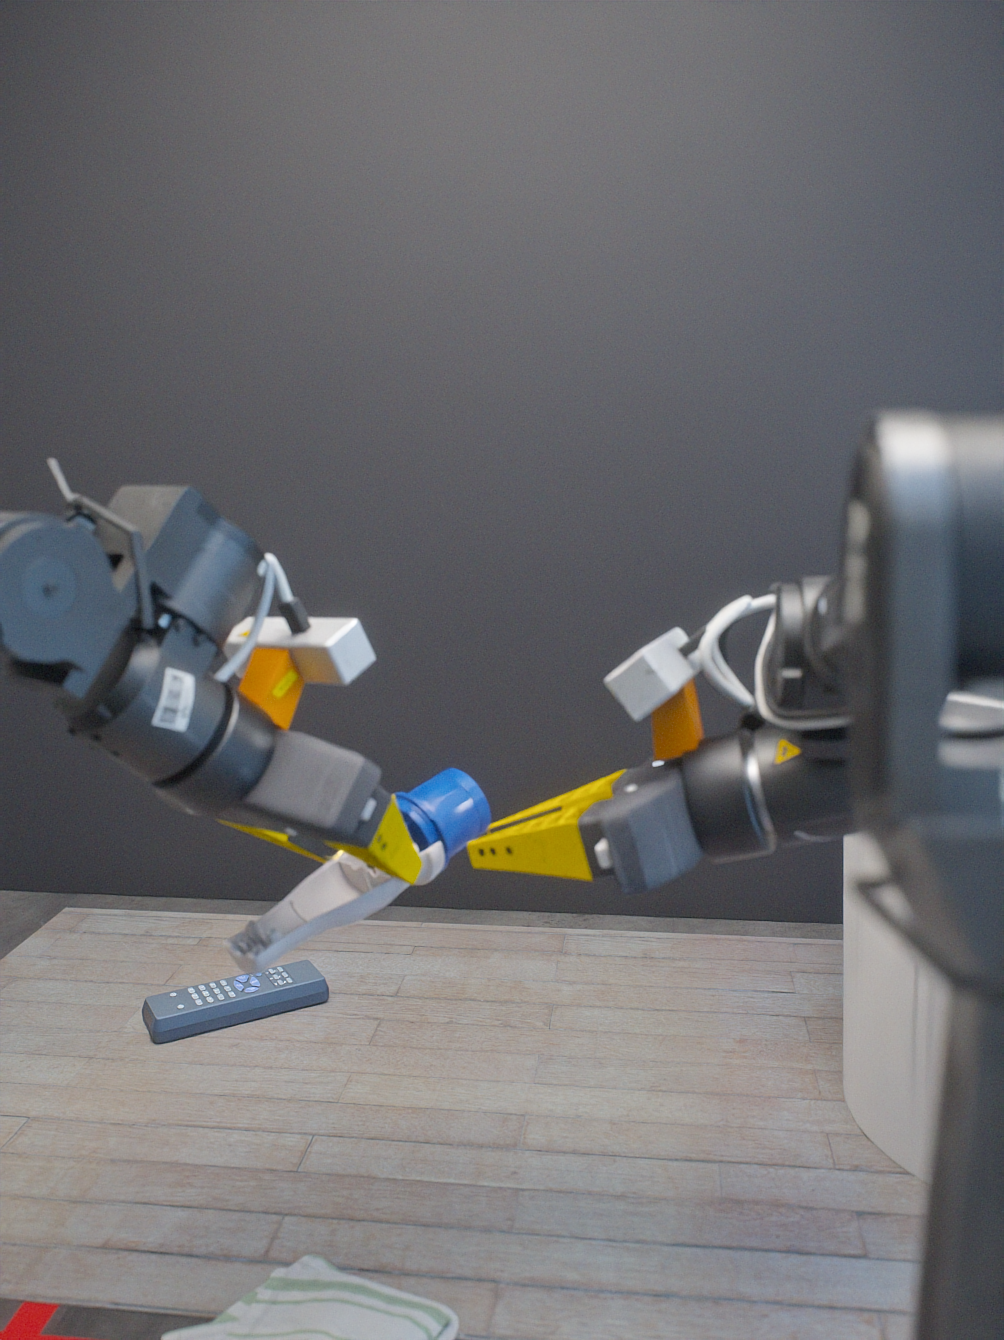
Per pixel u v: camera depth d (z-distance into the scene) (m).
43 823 1.232
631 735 1.132
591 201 1.041
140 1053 0.917
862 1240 0.696
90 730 0.522
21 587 0.458
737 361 1.052
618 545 1.098
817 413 1.052
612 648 1.118
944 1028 0.247
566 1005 0.986
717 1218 0.717
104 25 1.065
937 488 0.224
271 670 0.597
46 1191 0.750
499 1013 0.973
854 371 1.041
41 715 1.208
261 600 0.591
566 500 1.096
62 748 1.213
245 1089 0.865
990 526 0.222
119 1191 0.750
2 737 1.219
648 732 1.129
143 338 1.117
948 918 0.218
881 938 0.753
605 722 1.133
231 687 0.572
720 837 0.563
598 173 1.035
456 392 1.089
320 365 1.100
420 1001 0.996
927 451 0.229
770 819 0.554
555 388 1.077
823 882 1.137
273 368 1.107
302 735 0.573
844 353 1.039
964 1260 0.236
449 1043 0.926
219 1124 0.821
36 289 1.121
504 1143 0.795
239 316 1.101
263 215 1.080
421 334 1.083
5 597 0.453
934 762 0.221
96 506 0.531
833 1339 0.620
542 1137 0.801
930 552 0.222
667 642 0.587
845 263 1.024
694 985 1.018
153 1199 0.741
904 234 1.013
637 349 1.061
